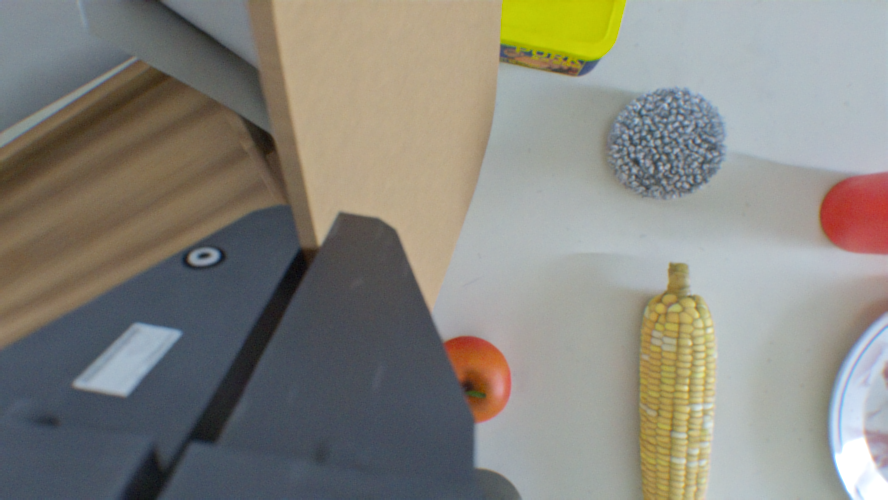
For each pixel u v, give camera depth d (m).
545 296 0.377
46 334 0.079
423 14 0.158
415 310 0.093
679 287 0.341
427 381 0.079
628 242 0.371
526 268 0.378
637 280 0.371
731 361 0.366
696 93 0.364
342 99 0.105
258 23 0.069
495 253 0.379
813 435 0.363
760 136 0.361
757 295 0.364
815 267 0.360
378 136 0.148
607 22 0.320
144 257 0.396
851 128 0.355
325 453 0.060
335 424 0.070
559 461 0.379
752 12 0.359
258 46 0.072
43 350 0.076
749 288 0.364
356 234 0.114
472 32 0.229
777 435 0.365
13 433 0.057
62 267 0.402
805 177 0.359
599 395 0.375
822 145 0.357
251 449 0.065
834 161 0.357
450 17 0.190
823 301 0.360
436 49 0.184
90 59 0.408
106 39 0.184
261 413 0.070
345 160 0.119
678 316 0.330
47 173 0.401
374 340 0.085
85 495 0.051
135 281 0.092
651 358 0.339
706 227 0.365
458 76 0.225
